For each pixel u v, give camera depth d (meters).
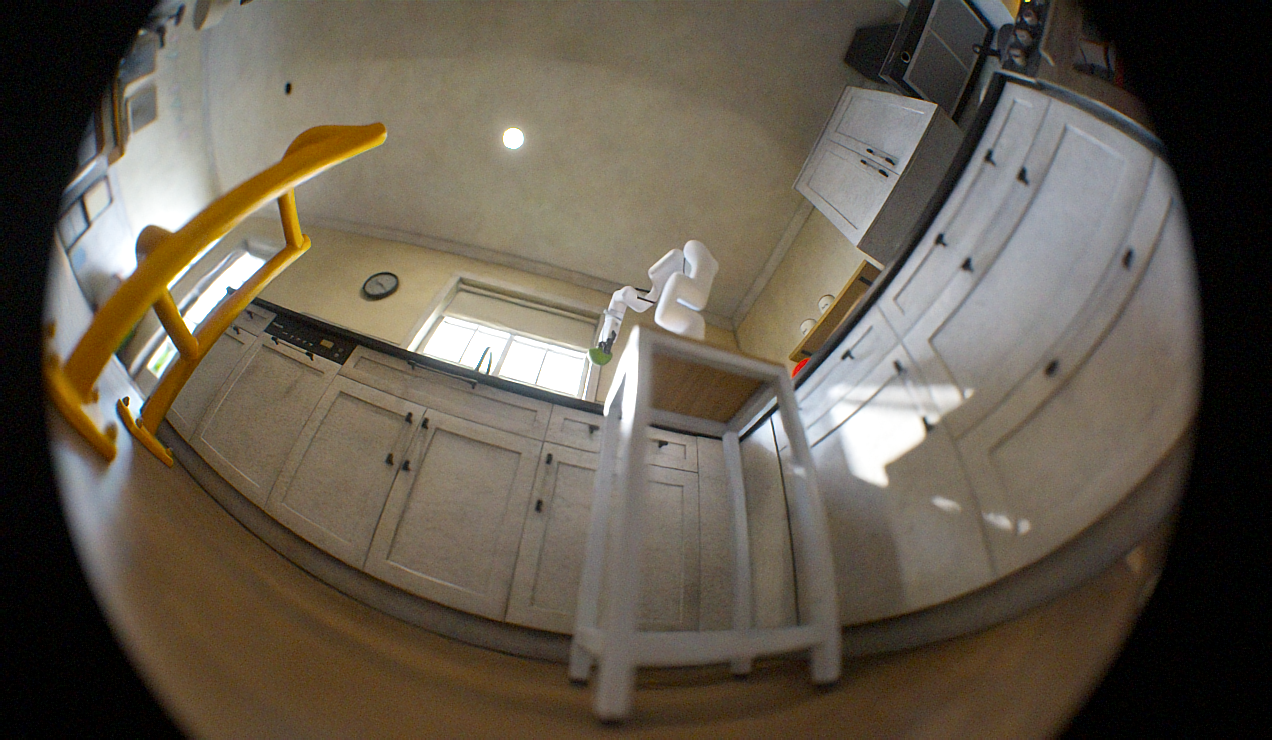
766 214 2.249
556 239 2.583
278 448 0.712
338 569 0.635
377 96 1.623
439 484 0.900
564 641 0.745
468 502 0.897
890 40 0.836
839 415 0.827
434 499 0.863
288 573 0.416
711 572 0.941
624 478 0.519
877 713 0.146
